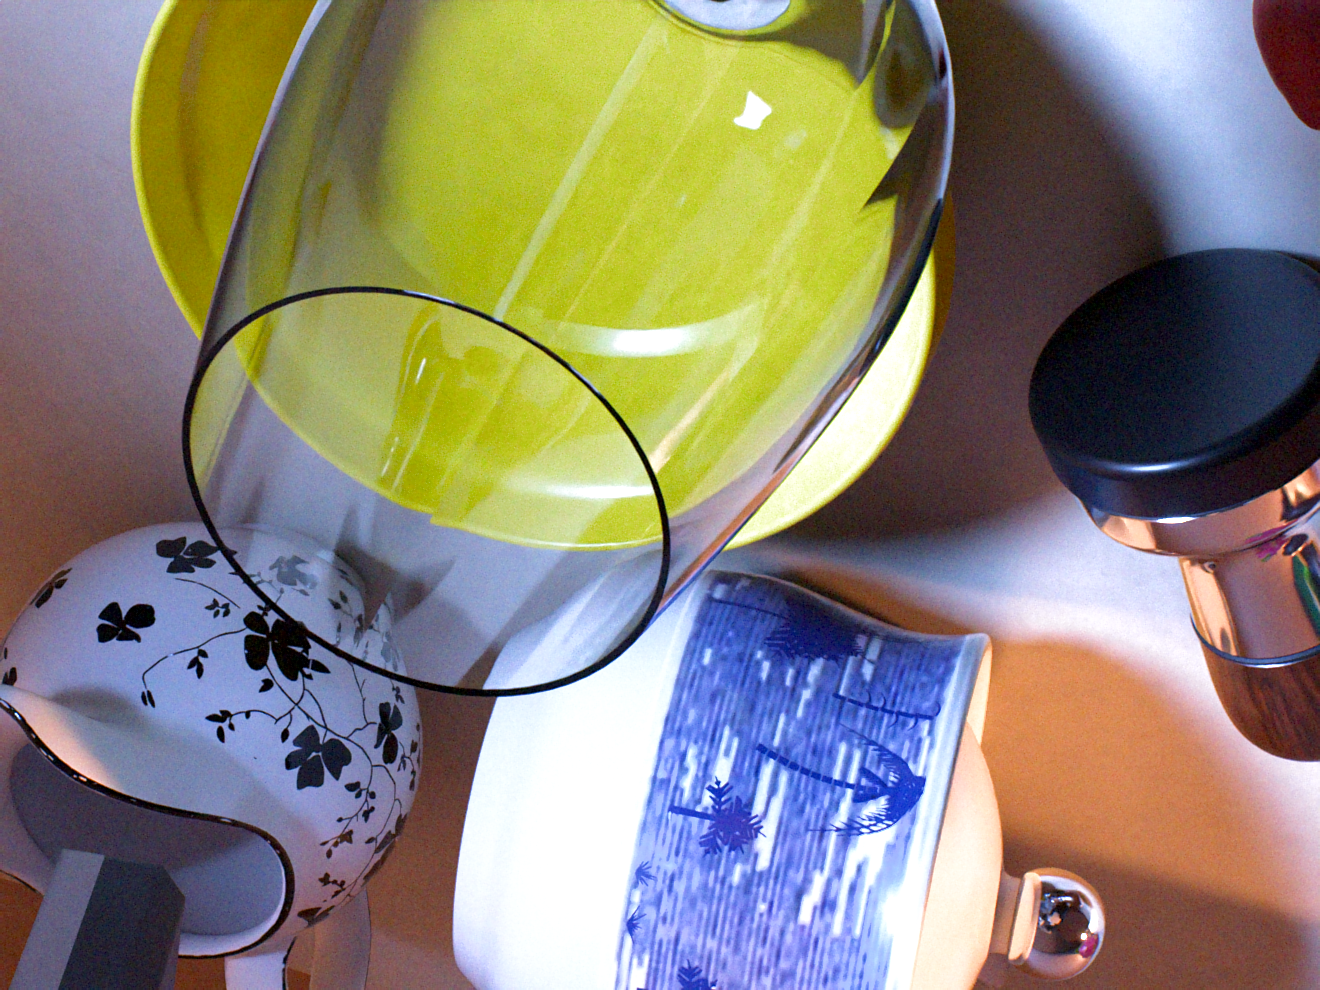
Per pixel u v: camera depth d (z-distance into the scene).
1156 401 0.595
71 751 0.669
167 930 0.248
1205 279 0.611
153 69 0.615
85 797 0.758
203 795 0.679
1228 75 0.600
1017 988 0.743
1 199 0.712
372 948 0.806
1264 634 0.619
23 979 0.235
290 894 0.700
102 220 0.706
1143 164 0.616
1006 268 0.638
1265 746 0.639
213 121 0.634
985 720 0.702
